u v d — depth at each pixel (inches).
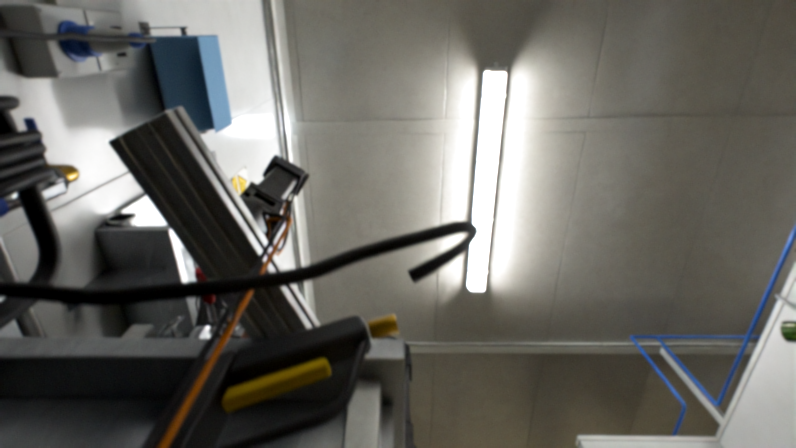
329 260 14.40
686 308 118.57
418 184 105.05
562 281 115.89
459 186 104.99
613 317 120.54
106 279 36.32
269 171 34.26
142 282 38.72
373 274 116.58
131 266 38.01
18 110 29.38
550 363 128.38
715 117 96.09
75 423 20.86
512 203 106.53
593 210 106.75
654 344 119.42
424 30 90.25
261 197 26.63
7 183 15.22
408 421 35.82
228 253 20.27
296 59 93.41
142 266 37.98
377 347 21.48
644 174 102.41
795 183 102.36
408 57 92.61
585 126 97.72
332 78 94.91
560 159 101.39
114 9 39.49
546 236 110.20
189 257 52.29
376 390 20.40
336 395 21.88
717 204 105.18
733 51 90.37
